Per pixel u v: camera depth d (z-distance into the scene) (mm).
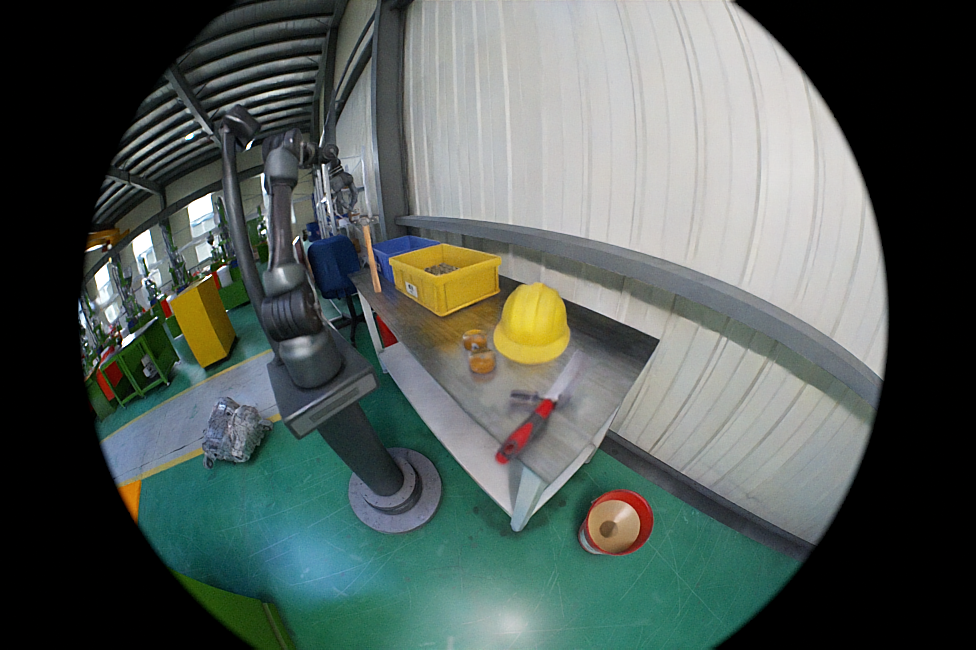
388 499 794
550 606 441
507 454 370
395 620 370
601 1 276
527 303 623
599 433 904
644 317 846
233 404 1026
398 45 1175
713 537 451
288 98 4906
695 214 542
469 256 1042
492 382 560
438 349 678
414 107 1471
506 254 1360
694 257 604
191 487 487
